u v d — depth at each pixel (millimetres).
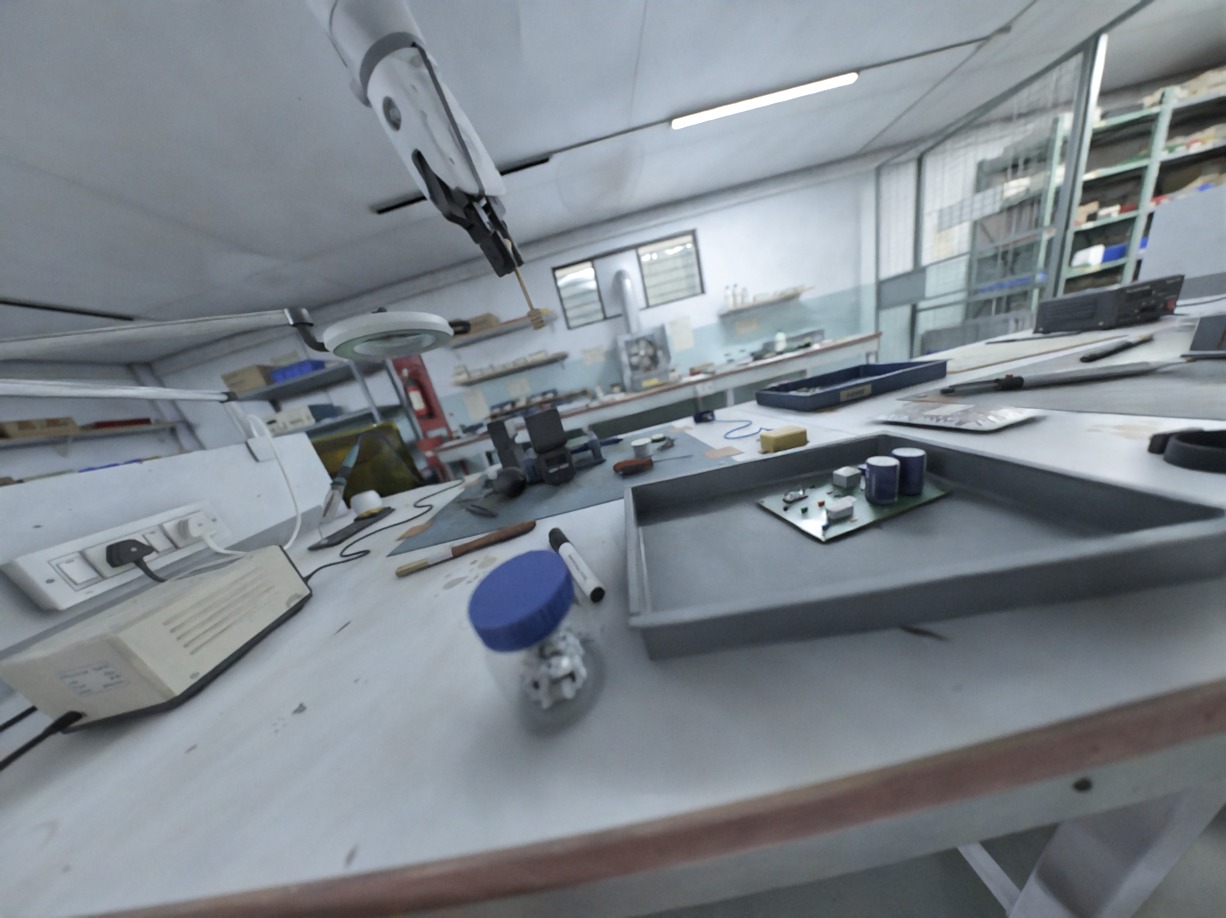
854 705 125
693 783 115
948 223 1997
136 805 158
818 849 137
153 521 426
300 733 179
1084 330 623
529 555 173
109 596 389
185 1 681
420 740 158
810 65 1340
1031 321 1898
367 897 111
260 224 1405
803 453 318
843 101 1623
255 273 1744
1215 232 597
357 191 1385
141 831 144
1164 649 112
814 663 145
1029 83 1636
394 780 142
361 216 1550
